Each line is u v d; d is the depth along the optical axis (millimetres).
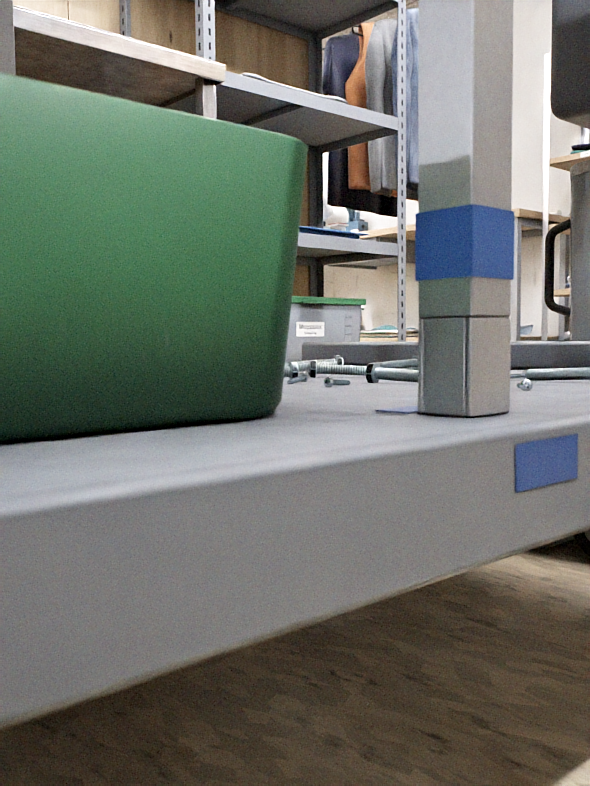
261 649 503
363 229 5538
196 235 250
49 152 215
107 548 158
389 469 214
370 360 806
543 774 356
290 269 281
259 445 214
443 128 279
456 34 272
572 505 281
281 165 269
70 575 153
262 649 503
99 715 416
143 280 239
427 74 283
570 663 477
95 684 157
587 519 289
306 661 483
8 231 210
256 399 275
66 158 218
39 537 148
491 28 274
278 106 2479
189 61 1909
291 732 396
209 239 253
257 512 184
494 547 250
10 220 210
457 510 236
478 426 254
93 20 2381
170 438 231
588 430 287
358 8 2751
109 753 378
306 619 197
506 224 284
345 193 3168
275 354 279
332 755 374
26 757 375
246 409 273
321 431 245
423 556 226
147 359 243
